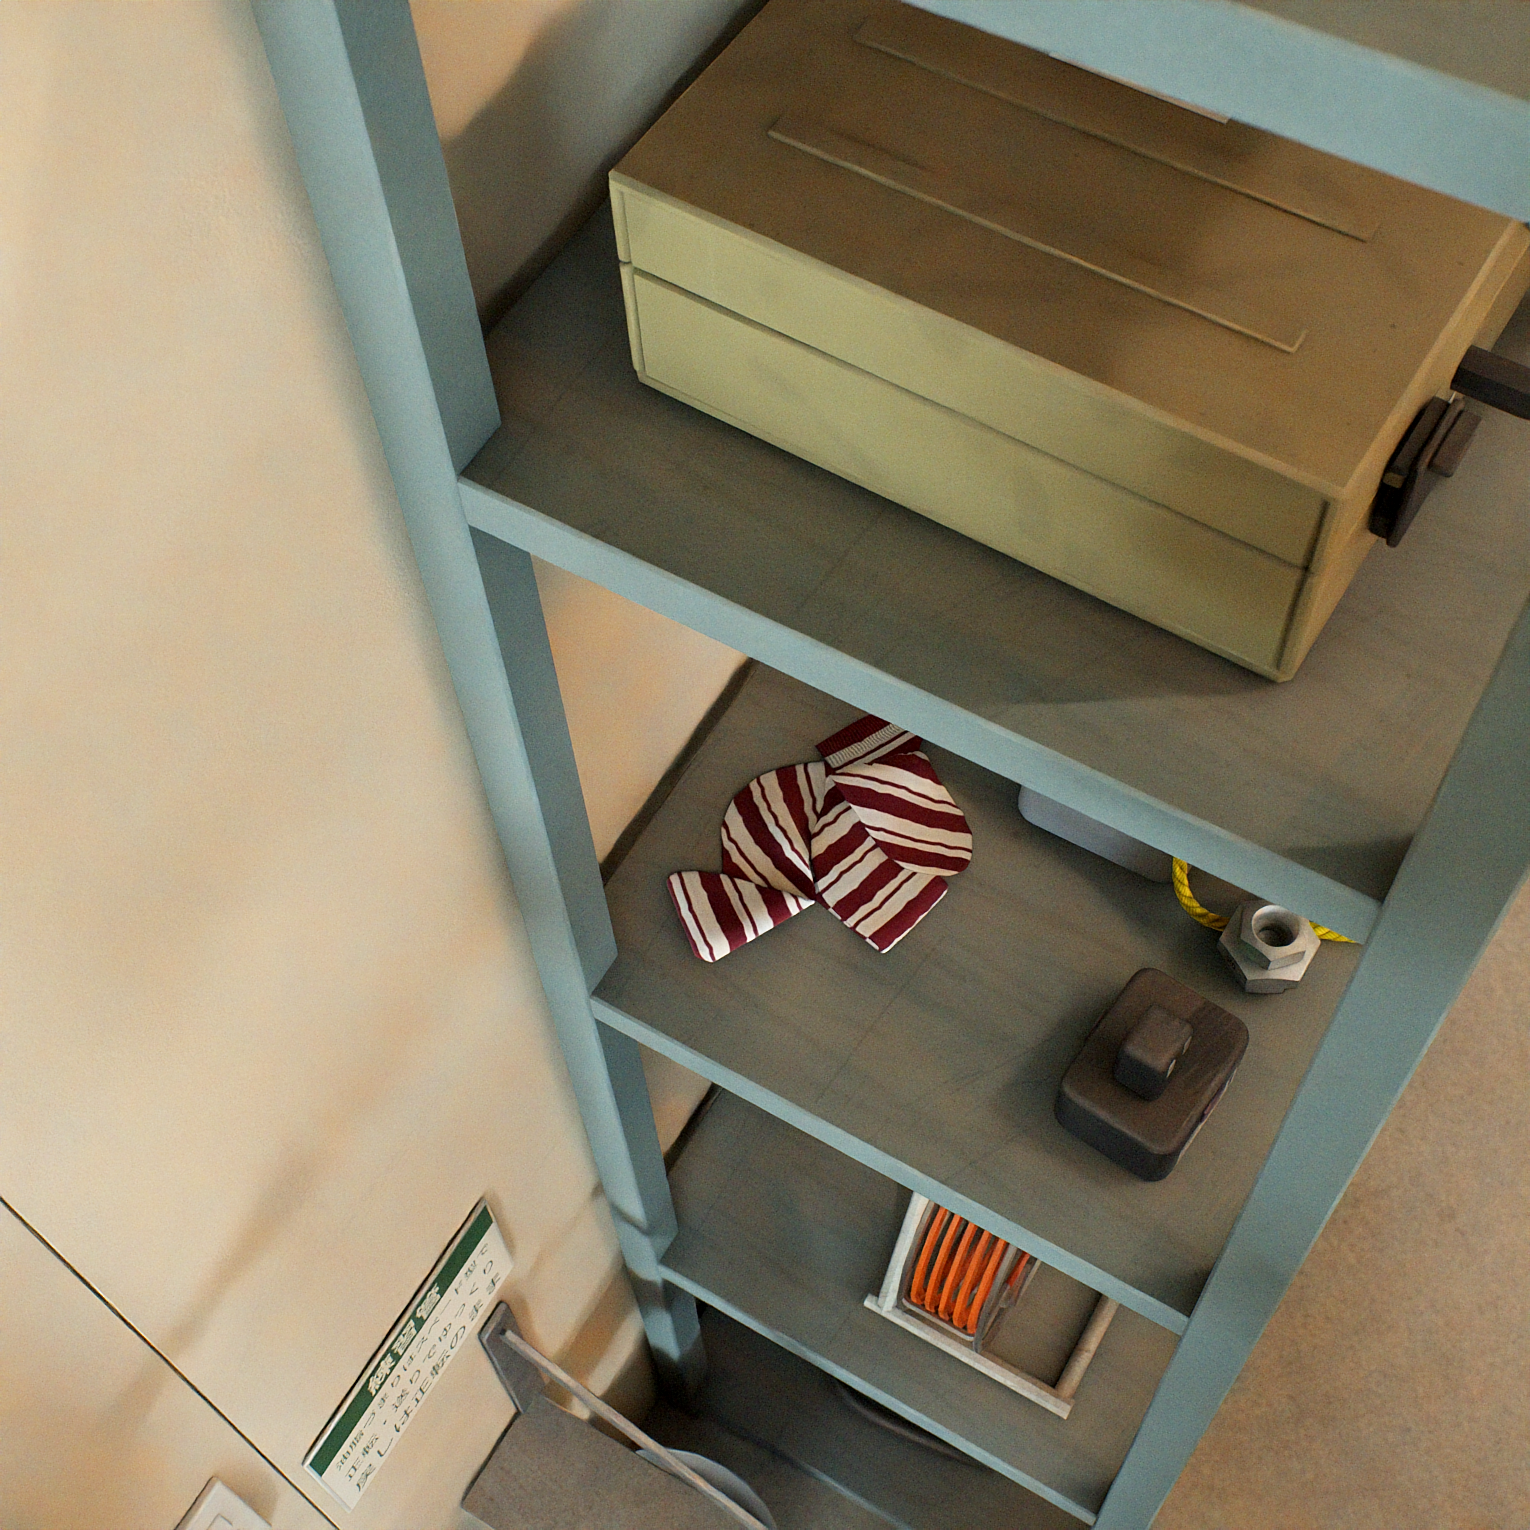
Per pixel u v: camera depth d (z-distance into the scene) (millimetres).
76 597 698
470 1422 1511
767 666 1316
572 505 791
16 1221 835
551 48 812
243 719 824
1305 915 719
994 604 760
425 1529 1527
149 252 656
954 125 734
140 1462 1038
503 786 1013
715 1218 1634
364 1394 1268
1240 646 730
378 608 881
